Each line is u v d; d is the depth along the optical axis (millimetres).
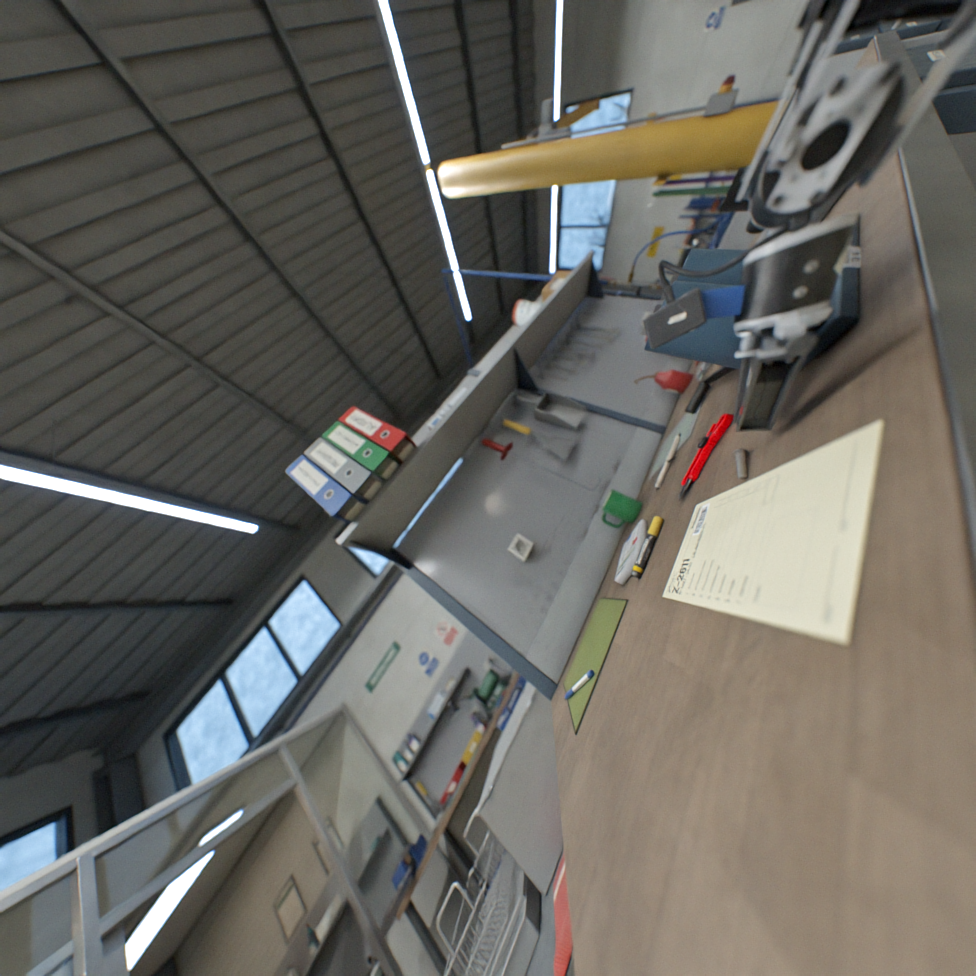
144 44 1521
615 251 5249
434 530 854
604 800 213
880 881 72
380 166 2826
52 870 1054
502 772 730
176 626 3047
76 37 1367
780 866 93
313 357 3077
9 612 1930
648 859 147
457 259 4262
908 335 147
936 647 83
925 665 84
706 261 312
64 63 1370
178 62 1645
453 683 2492
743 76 3046
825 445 170
